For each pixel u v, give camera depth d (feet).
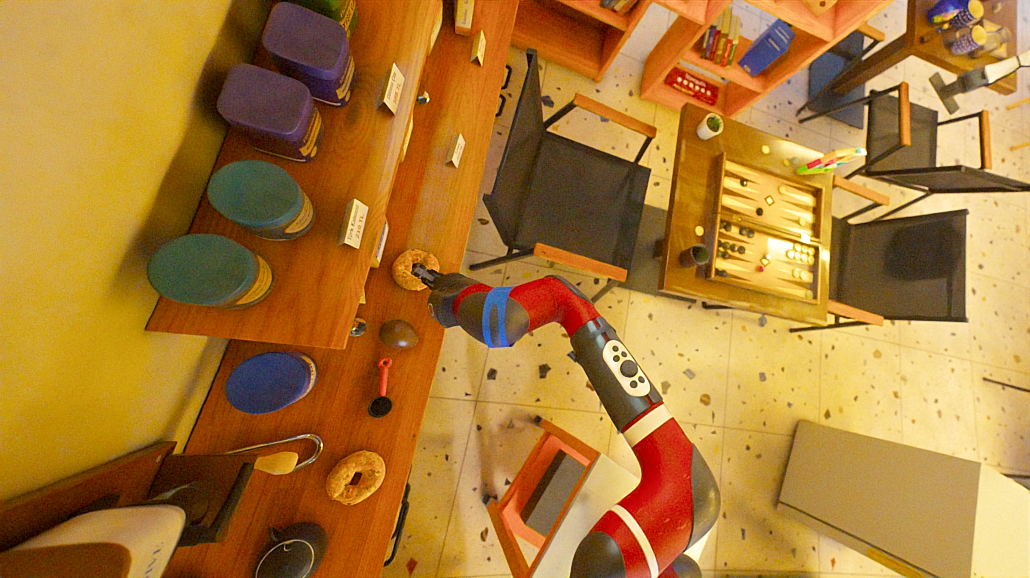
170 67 1.891
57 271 1.630
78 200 1.630
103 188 1.713
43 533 1.738
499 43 4.037
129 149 1.782
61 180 1.553
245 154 2.375
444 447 6.012
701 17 6.196
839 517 6.781
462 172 3.731
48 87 1.447
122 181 1.787
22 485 1.798
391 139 2.637
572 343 2.755
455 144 3.647
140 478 2.373
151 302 2.140
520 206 5.457
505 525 5.117
